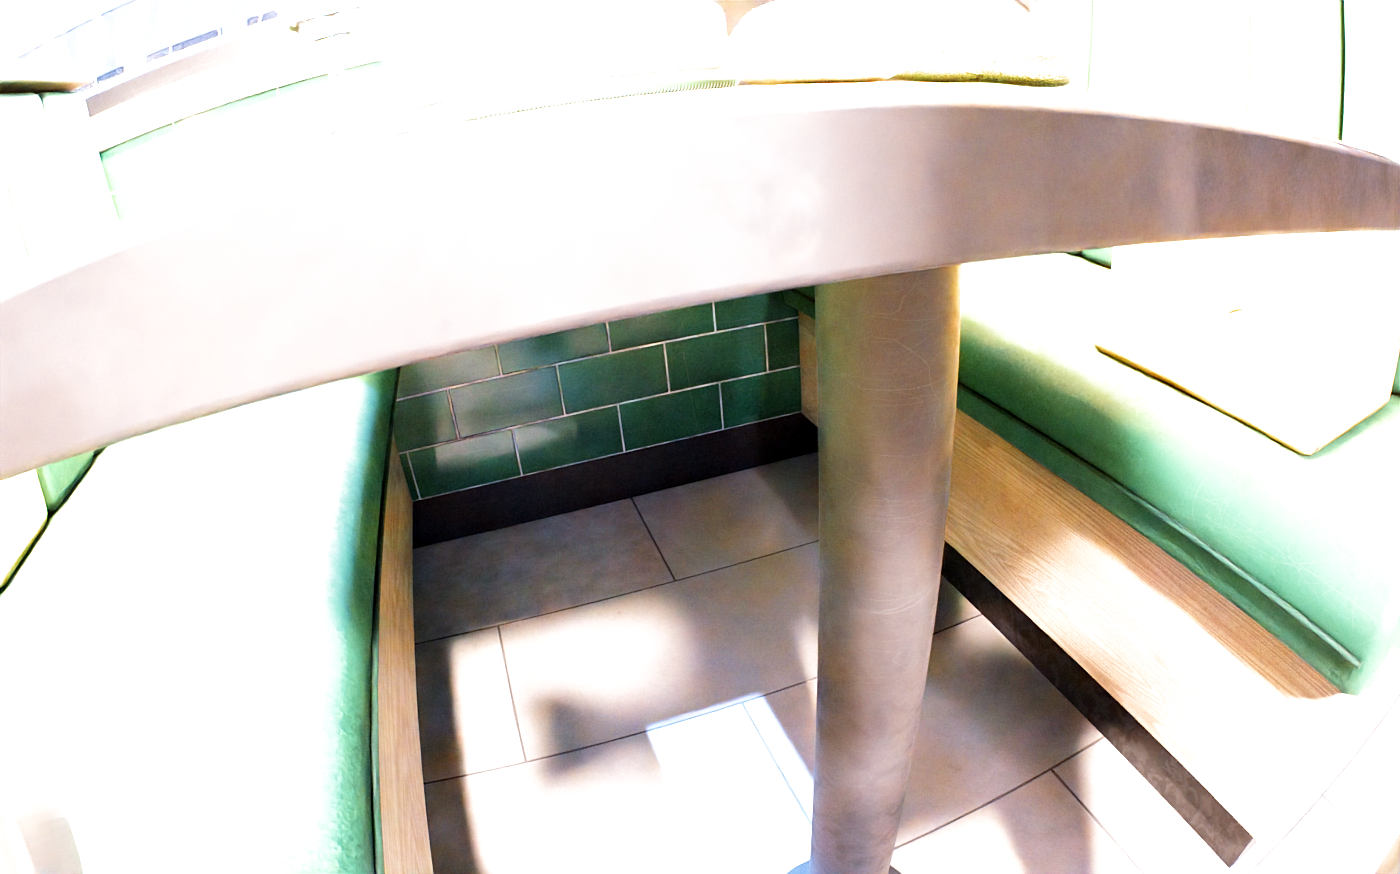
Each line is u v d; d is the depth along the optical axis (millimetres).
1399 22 441
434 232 88
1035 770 792
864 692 448
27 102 608
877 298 336
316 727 390
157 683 382
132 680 384
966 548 1029
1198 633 611
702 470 1504
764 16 248
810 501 1409
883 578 404
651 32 215
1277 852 567
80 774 301
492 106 187
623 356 1354
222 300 81
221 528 562
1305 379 484
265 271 82
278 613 467
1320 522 443
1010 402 797
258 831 300
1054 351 776
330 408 809
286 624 461
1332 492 451
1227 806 563
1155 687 679
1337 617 399
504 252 92
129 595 477
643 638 1105
